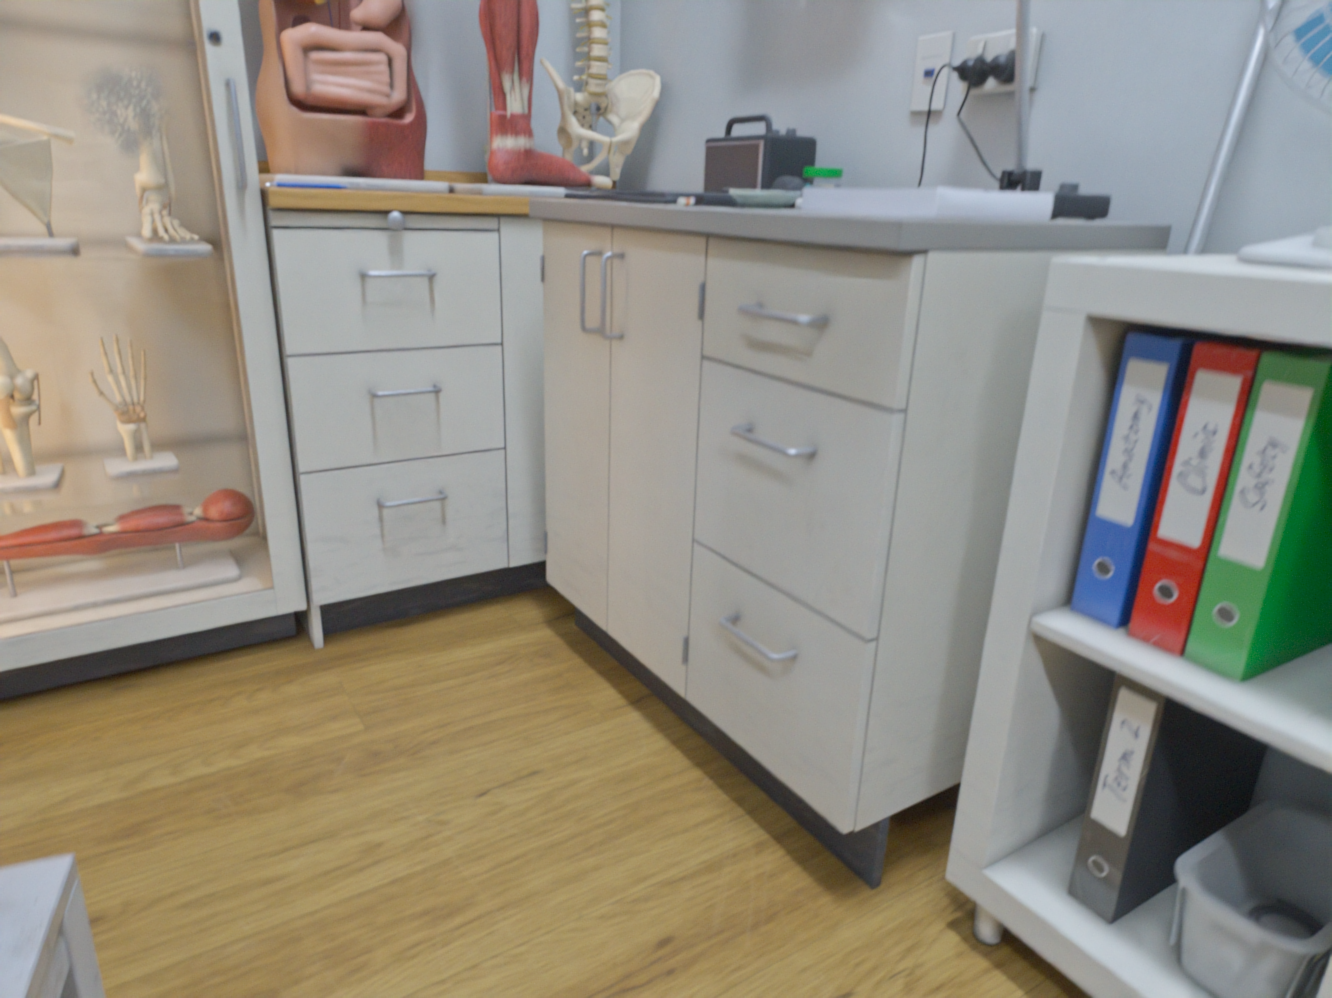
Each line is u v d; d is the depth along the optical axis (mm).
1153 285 818
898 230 900
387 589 1845
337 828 1317
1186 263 874
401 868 1244
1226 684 860
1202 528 870
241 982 1062
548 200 1552
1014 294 1025
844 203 1105
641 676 1728
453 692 1680
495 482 1908
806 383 1091
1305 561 855
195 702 1620
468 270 1740
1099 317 891
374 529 1791
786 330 1108
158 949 1104
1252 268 825
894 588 1065
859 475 1037
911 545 1059
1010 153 1374
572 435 1671
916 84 1494
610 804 1388
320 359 1638
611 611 1643
